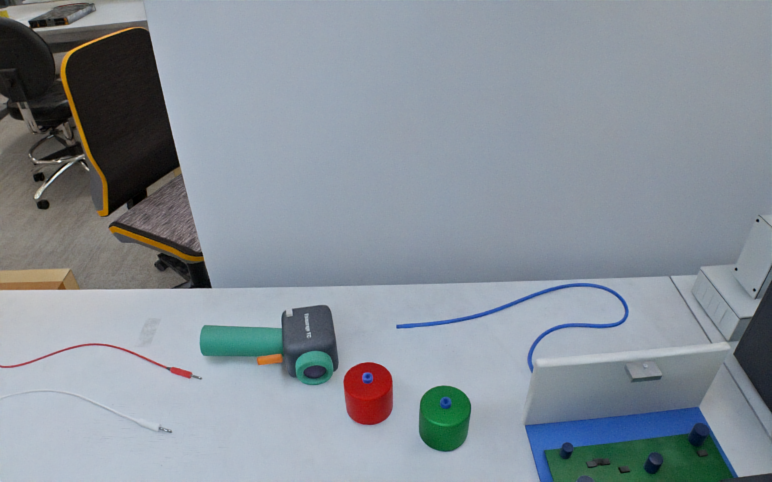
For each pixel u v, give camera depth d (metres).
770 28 0.658
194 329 0.789
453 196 0.822
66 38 2.604
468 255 0.888
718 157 0.776
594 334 0.762
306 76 0.710
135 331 0.785
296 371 0.674
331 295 0.846
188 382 0.706
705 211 0.835
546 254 0.887
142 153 1.683
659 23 0.660
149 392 0.691
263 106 0.735
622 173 0.796
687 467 0.561
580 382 0.588
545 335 0.760
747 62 0.687
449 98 0.729
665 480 0.550
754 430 0.613
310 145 0.771
